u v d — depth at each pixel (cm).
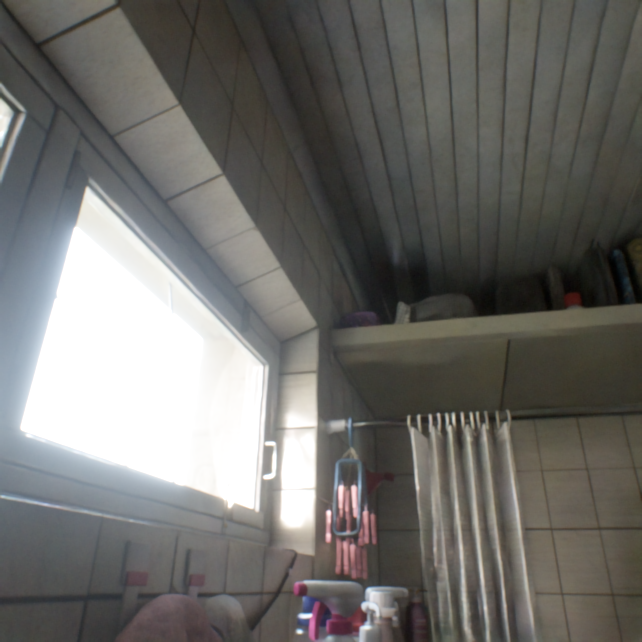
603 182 150.3
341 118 131.2
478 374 176.9
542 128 133.0
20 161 63.0
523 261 187.3
